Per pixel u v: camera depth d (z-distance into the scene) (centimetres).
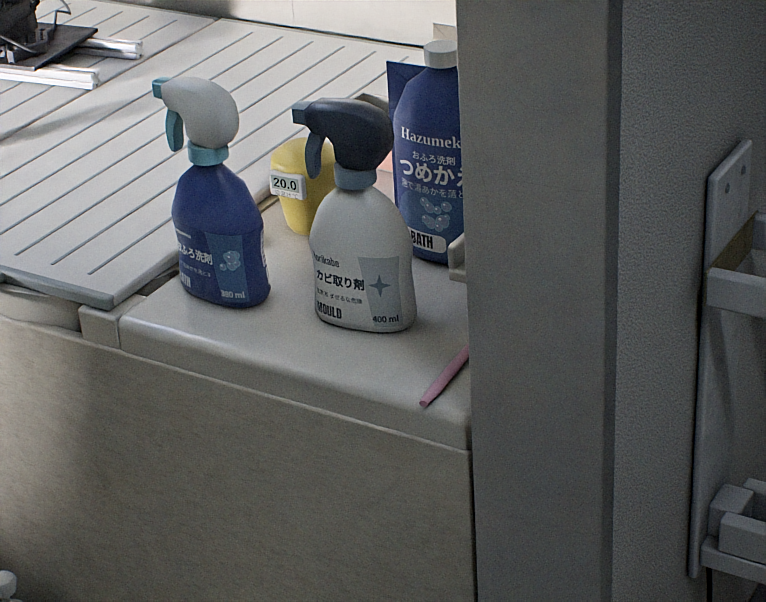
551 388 123.5
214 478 152.0
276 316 147.4
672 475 144.6
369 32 205.7
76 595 174.6
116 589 169.9
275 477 147.2
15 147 182.0
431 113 146.4
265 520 151.0
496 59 111.8
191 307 149.9
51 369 157.4
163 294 152.5
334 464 142.1
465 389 134.7
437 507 137.7
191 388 147.5
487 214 118.7
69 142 182.3
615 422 127.6
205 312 148.9
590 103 109.5
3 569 180.0
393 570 144.7
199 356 145.1
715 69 129.8
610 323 118.9
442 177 148.8
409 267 141.4
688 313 138.0
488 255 120.5
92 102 192.4
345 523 145.1
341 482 142.7
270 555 153.1
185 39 209.5
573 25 107.3
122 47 203.7
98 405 156.2
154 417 152.4
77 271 154.7
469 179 118.1
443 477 135.6
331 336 143.7
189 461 152.8
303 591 153.1
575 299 118.2
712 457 150.5
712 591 166.5
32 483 168.7
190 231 147.1
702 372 142.9
